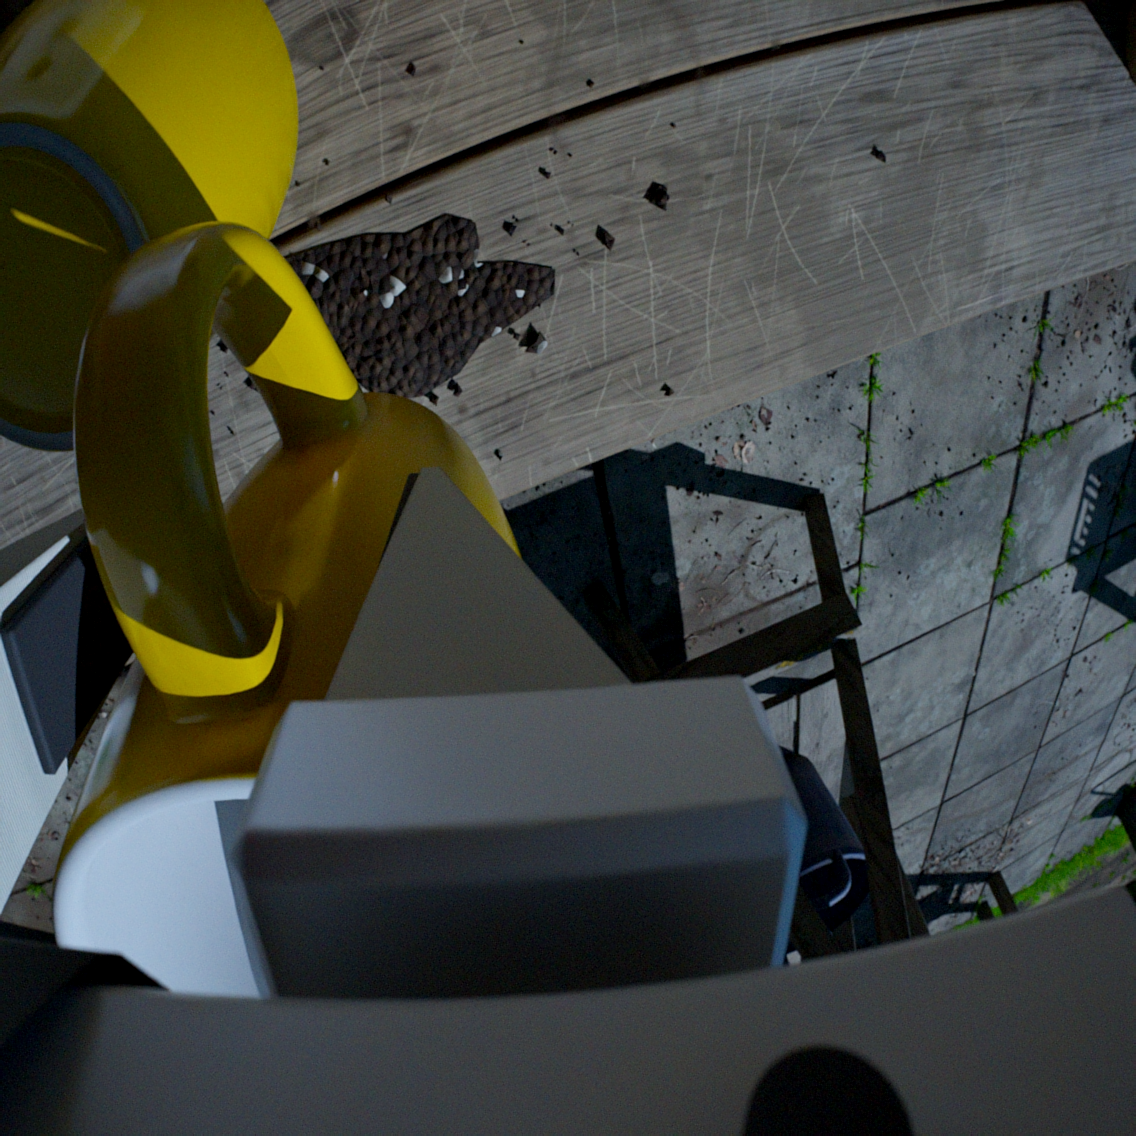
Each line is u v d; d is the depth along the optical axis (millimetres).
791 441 1378
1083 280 1317
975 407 1439
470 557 71
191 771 76
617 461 1312
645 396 292
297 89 202
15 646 68
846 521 1530
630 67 222
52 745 73
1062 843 3110
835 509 1502
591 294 263
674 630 1581
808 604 1645
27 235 111
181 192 126
